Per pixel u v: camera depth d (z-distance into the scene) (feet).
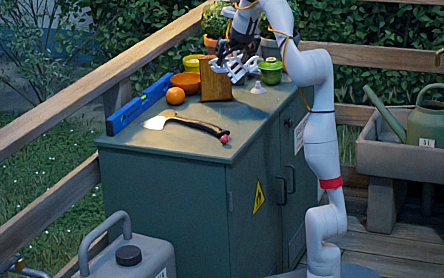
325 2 16.213
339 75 16.792
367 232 10.707
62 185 7.849
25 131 7.087
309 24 16.986
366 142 10.187
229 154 7.587
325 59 6.988
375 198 10.484
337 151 7.084
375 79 17.095
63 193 7.877
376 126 10.909
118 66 8.569
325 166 7.036
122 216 7.761
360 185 11.853
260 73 9.452
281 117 8.796
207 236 7.976
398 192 10.768
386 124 11.223
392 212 10.515
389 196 10.383
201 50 18.124
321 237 7.086
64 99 7.764
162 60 19.110
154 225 8.228
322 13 16.543
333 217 7.087
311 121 7.095
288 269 9.616
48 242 14.248
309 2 16.353
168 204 8.054
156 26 18.186
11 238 7.176
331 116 7.037
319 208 7.164
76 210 15.262
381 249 10.278
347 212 11.286
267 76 9.129
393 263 9.945
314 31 16.652
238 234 7.961
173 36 9.459
